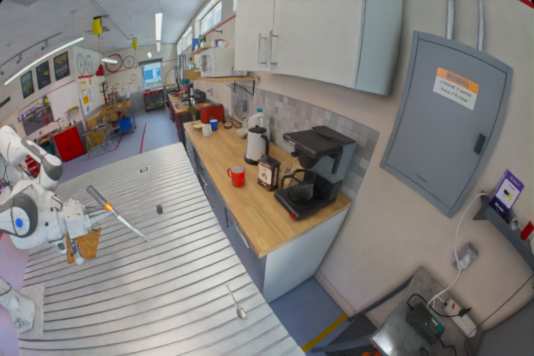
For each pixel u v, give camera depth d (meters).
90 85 3.213
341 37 0.388
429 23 0.285
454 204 0.385
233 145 1.394
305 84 0.975
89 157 3.037
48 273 0.341
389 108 0.603
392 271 0.764
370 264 0.904
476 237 0.348
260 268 0.856
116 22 1.740
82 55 2.329
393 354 0.316
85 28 1.316
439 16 0.233
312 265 1.231
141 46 4.667
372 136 0.722
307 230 0.781
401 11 0.342
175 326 0.396
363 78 0.441
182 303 0.464
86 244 0.533
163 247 0.628
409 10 0.317
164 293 0.482
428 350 0.275
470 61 0.197
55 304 0.258
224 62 1.250
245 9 0.700
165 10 1.937
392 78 0.528
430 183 0.459
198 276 0.554
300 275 1.218
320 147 0.632
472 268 0.352
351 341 0.529
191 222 0.752
